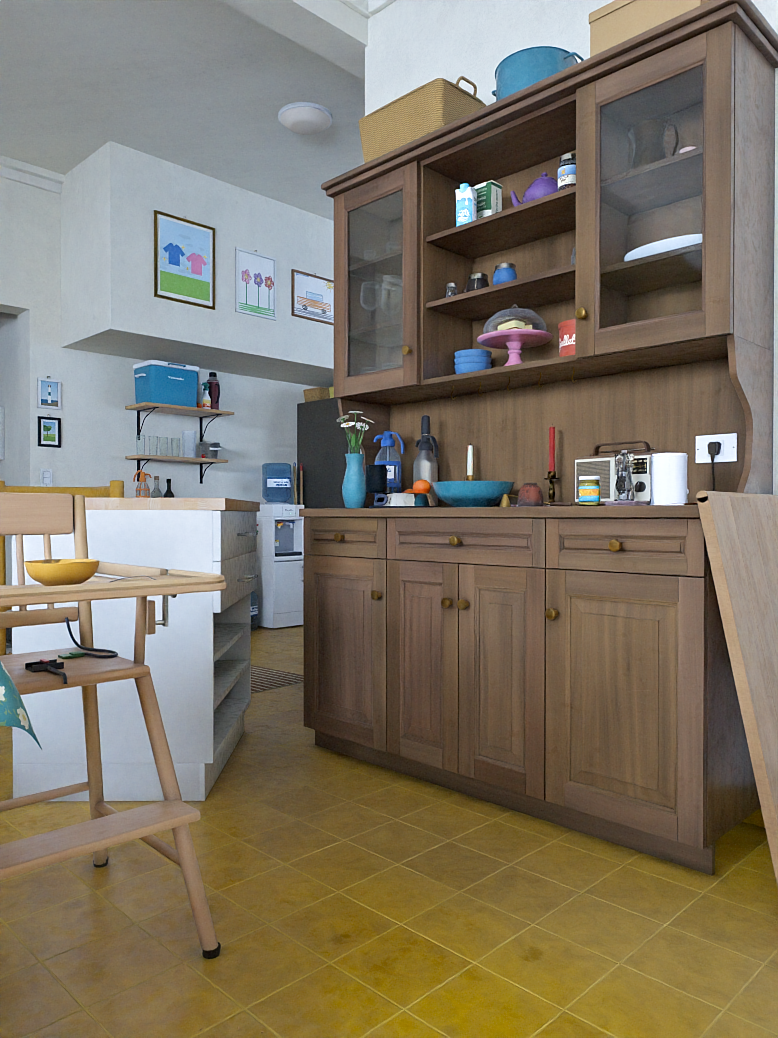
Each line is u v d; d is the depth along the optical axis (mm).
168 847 1605
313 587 2839
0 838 2077
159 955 1525
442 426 2974
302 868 1902
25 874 1869
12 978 1449
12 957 1518
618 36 2153
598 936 1595
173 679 2348
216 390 5731
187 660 2348
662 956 1523
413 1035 1291
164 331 4815
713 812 1863
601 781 2019
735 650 1712
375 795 2398
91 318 4746
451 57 2950
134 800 2350
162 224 4790
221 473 5960
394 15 3164
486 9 2831
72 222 4934
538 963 1499
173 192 4852
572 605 2079
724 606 1728
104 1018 1334
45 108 4198
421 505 2635
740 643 1710
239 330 5210
